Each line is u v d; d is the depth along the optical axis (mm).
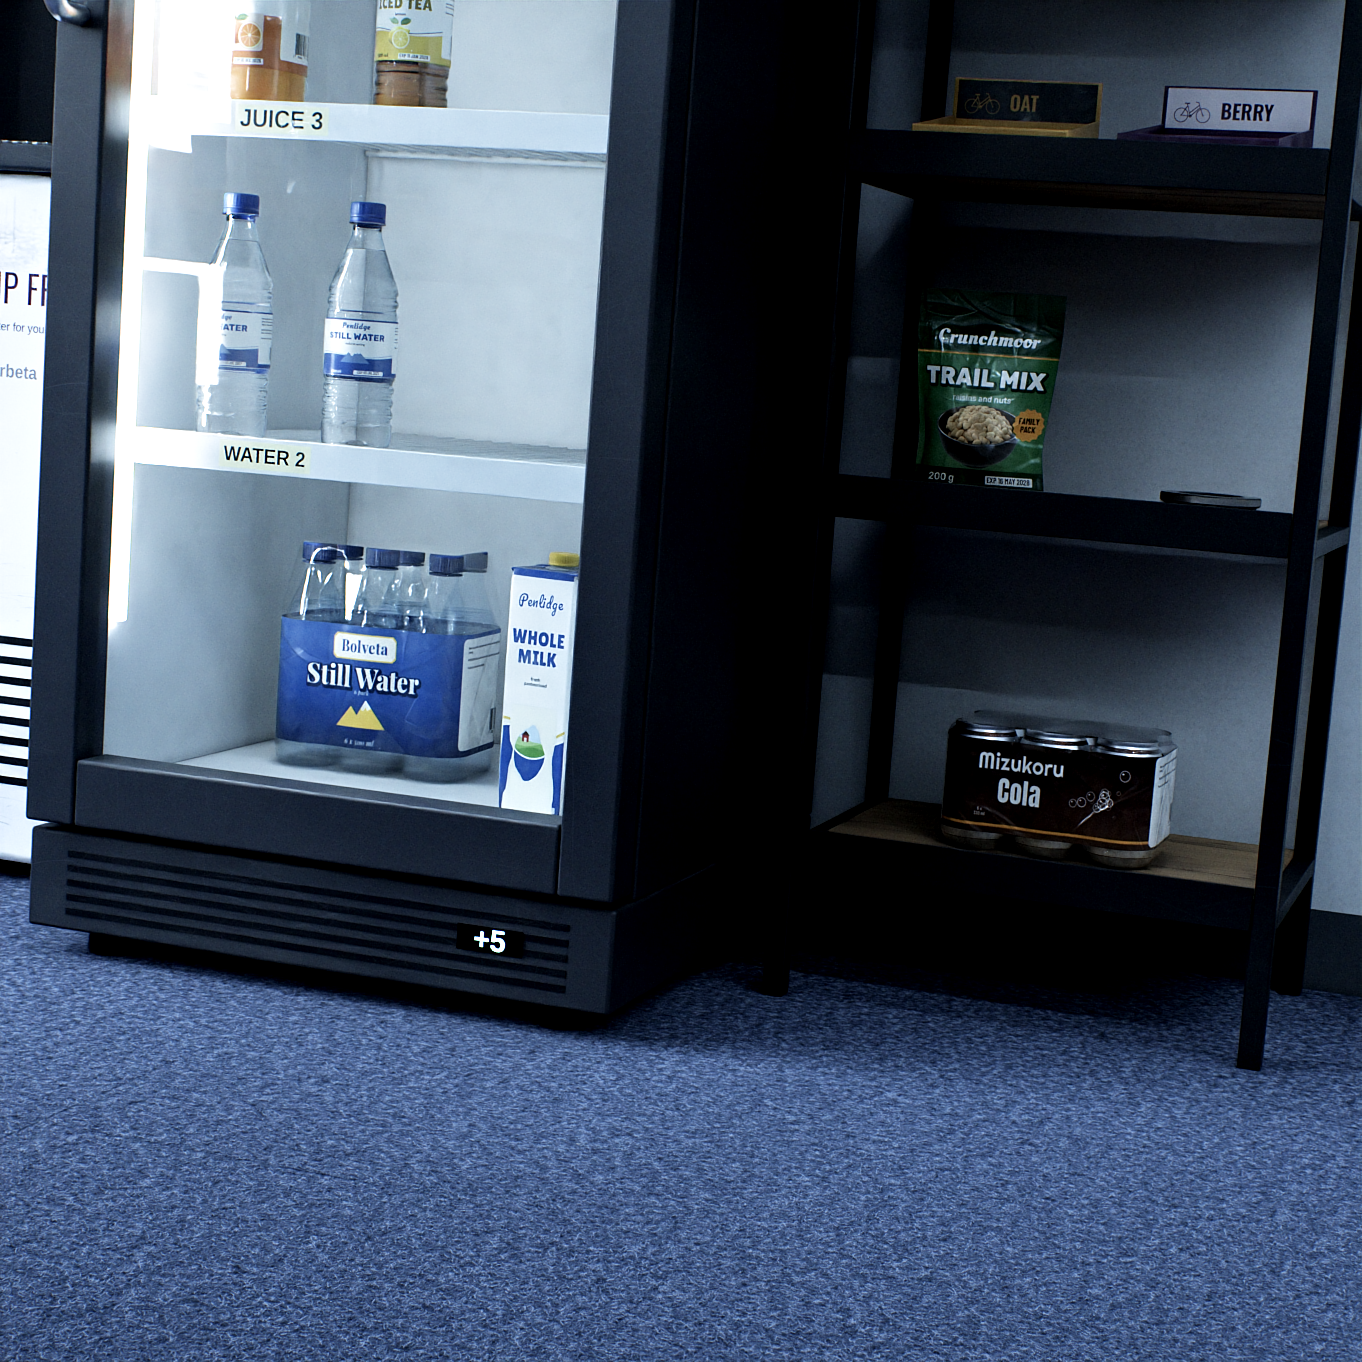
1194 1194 1890
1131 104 2544
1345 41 2138
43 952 2351
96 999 2204
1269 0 2491
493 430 2706
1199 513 2212
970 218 2607
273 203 2542
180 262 2391
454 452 2364
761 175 2302
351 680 2477
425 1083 2028
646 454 2105
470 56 2673
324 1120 1915
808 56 2391
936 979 2498
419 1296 1579
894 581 2628
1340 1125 2098
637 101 2069
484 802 2389
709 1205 1787
